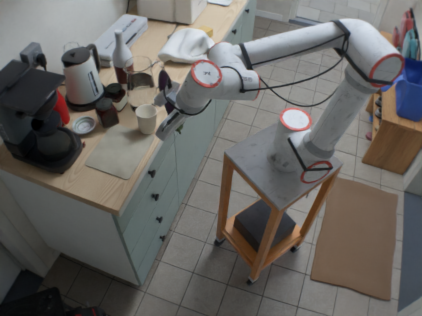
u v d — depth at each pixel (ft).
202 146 7.111
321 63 10.541
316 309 5.989
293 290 6.218
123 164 4.157
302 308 6.008
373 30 2.989
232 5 6.679
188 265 6.489
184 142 5.785
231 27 6.294
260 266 5.590
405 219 7.169
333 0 13.446
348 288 6.216
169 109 3.558
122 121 4.614
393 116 7.072
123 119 4.637
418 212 7.281
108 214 3.956
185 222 7.053
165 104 3.597
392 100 7.399
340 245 6.770
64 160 4.011
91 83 4.522
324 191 5.075
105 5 5.685
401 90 7.289
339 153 8.288
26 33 4.171
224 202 5.523
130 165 4.150
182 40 5.461
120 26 5.659
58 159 4.001
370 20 12.589
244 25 7.690
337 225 7.052
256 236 5.738
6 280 5.818
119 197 3.888
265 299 6.110
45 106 3.409
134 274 5.340
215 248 6.720
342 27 3.108
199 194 7.475
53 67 4.933
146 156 4.259
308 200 7.445
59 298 4.799
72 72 4.297
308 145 3.736
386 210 7.282
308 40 3.162
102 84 4.971
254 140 4.843
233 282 6.303
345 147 8.415
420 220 7.152
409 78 7.404
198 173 7.813
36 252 5.746
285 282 6.314
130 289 6.154
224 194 5.356
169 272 6.390
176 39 5.457
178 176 6.017
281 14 11.881
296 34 3.165
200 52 5.488
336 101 3.352
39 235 5.728
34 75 3.549
